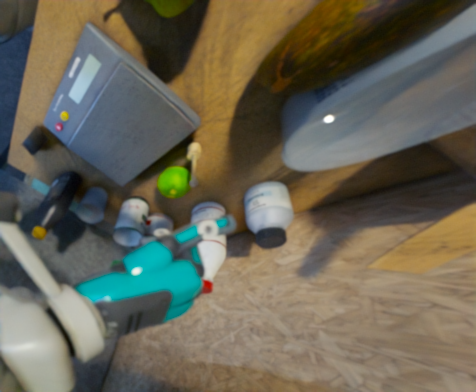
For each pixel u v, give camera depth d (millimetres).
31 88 333
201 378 329
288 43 158
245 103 222
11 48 913
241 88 213
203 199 374
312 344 223
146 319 96
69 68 268
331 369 205
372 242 228
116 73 233
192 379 344
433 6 127
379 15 131
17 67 994
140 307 90
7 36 385
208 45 197
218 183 330
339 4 139
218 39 191
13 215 74
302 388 214
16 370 80
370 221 237
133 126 287
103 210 545
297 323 243
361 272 222
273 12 173
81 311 88
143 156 323
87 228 708
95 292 96
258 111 223
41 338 73
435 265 171
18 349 73
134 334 570
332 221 262
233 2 174
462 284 189
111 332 98
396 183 236
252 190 297
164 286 89
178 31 197
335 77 150
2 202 70
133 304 90
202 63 210
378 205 240
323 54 144
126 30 214
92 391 553
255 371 259
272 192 268
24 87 336
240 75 205
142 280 91
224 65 204
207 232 92
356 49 138
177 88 243
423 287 196
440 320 185
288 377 227
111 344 611
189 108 247
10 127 1396
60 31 240
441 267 197
